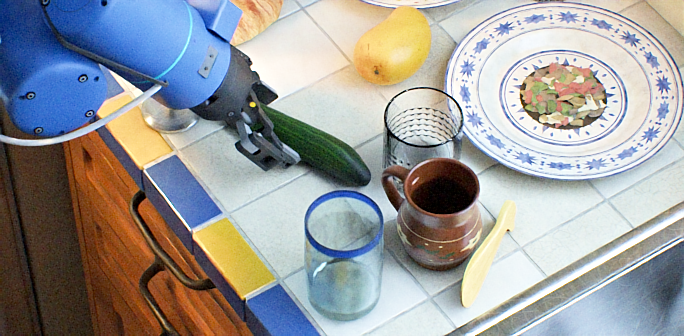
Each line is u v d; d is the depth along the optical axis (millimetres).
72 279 2851
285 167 2126
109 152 2381
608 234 2094
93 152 2444
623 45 2236
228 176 2141
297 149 2136
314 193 2127
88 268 2735
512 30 2248
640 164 2120
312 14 2294
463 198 2069
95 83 1920
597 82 2214
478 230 2033
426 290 2047
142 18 1883
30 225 2711
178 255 2323
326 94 2216
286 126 2139
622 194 2128
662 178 2142
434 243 2013
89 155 2489
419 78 2232
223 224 2100
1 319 2821
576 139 2162
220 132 2181
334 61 2248
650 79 2203
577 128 2171
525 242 2087
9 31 1921
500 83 2213
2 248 2709
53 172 2664
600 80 2217
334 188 2133
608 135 2166
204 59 1967
